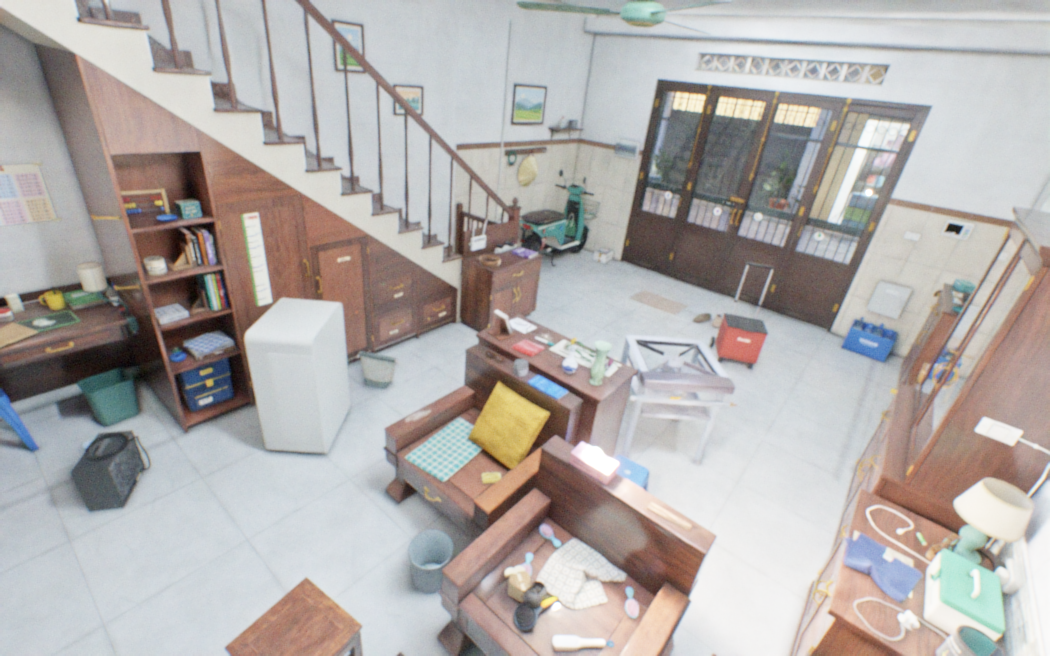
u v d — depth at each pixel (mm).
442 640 2128
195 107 2534
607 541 2124
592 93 6518
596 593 2016
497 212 6051
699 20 5427
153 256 2761
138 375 3608
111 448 2577
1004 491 1898
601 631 1883
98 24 2141
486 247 4710
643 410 3171
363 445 3194
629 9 2424
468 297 4635
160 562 2353
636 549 2024
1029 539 1809
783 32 4751
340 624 1810
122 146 2366
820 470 3416
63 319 2823
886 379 4679
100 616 2111
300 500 2756
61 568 2280
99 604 2154
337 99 3995
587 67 6397
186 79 2462
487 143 5497
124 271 2851
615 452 3374
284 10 3465
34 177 2801
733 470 3329
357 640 1833
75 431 3055
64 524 2481
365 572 2410
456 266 4535
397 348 4309
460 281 4656
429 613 2261
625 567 2099
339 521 2658
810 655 1828
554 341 3076
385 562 2468
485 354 2892
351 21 3851
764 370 4602
